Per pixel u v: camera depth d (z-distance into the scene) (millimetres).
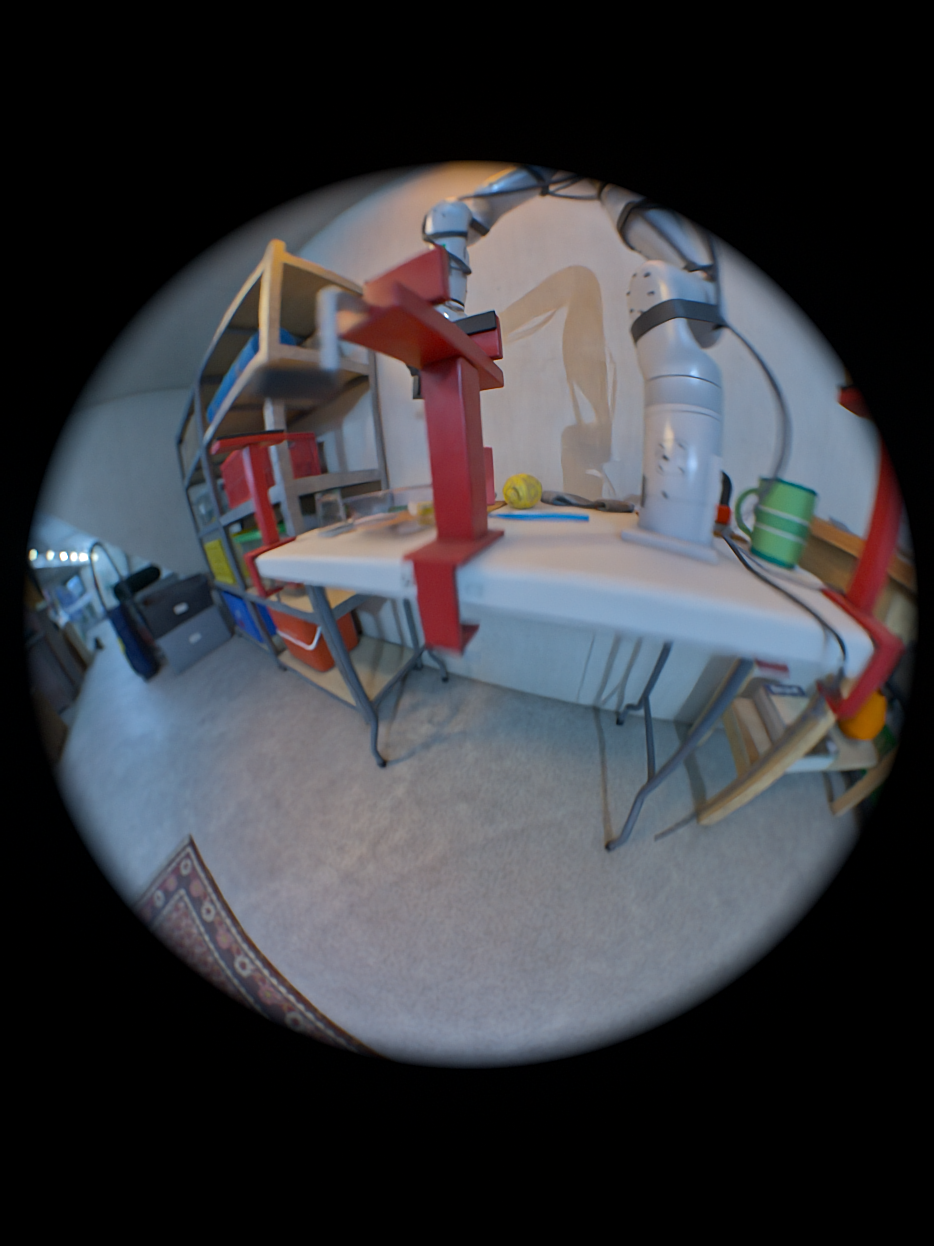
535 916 346
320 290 329
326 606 504
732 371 239
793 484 124
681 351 110
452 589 200
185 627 1195
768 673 511
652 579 152
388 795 672
